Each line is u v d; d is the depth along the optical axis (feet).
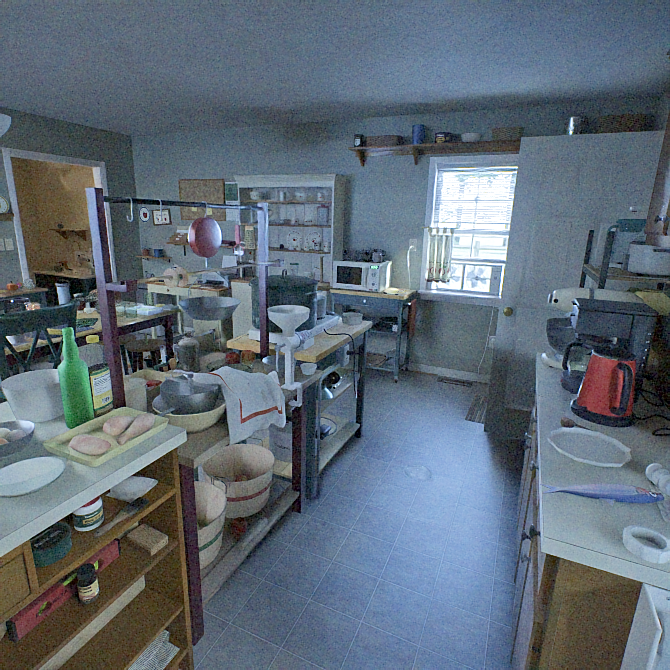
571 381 5.195
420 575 6.196
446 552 6.642
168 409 4.575
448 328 13.930
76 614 3.483
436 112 12.592
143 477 4.191
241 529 6.195
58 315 8.384
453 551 6.666
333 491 8.062
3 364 7.690
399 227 13.852
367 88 10.483
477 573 6.258
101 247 4.125
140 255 18.449
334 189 13.596
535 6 6.346
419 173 13.219
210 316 5.479
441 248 13.061
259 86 10.549
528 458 6.201
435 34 7.378
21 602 2.900
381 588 5.960
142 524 4.381
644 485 3.380
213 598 5.735
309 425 7.392
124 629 4.237
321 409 7.732
